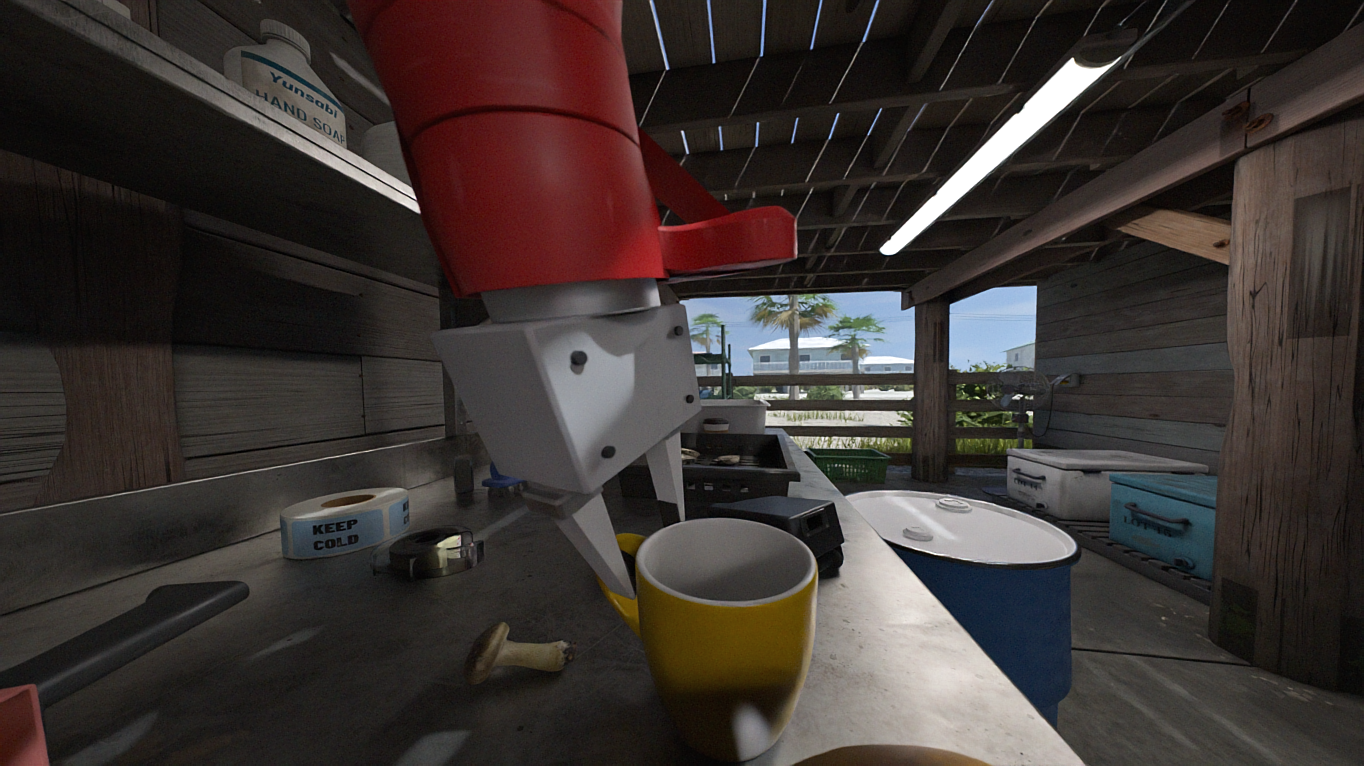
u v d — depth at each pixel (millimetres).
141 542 315
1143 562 1455
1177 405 1935
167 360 386
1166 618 1190
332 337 552
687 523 212
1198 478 1516
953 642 220
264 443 472
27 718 140
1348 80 812
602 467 121
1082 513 1847
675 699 146
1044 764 149
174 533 333
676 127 1125
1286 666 948
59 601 272
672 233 117
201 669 204
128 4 362
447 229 98
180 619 202
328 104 342
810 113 1065
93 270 341
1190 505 1327
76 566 284
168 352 387
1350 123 862
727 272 156
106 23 185
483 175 87
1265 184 965
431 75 80
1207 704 872
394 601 268
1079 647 1064
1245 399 1006
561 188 90
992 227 2043
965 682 191
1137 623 1167
